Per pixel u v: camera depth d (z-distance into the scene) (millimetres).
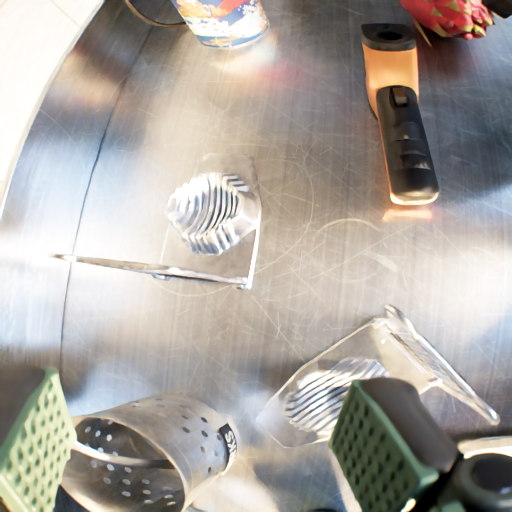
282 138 324
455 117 296
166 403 262
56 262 324
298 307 295
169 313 315
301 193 311
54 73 280
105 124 365
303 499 261
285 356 289
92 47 308
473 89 296
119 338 320
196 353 304
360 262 291
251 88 342
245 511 267
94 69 323
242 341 298
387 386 72
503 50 296
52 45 263
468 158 287
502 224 272
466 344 262
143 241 332
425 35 297
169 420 231
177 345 308
